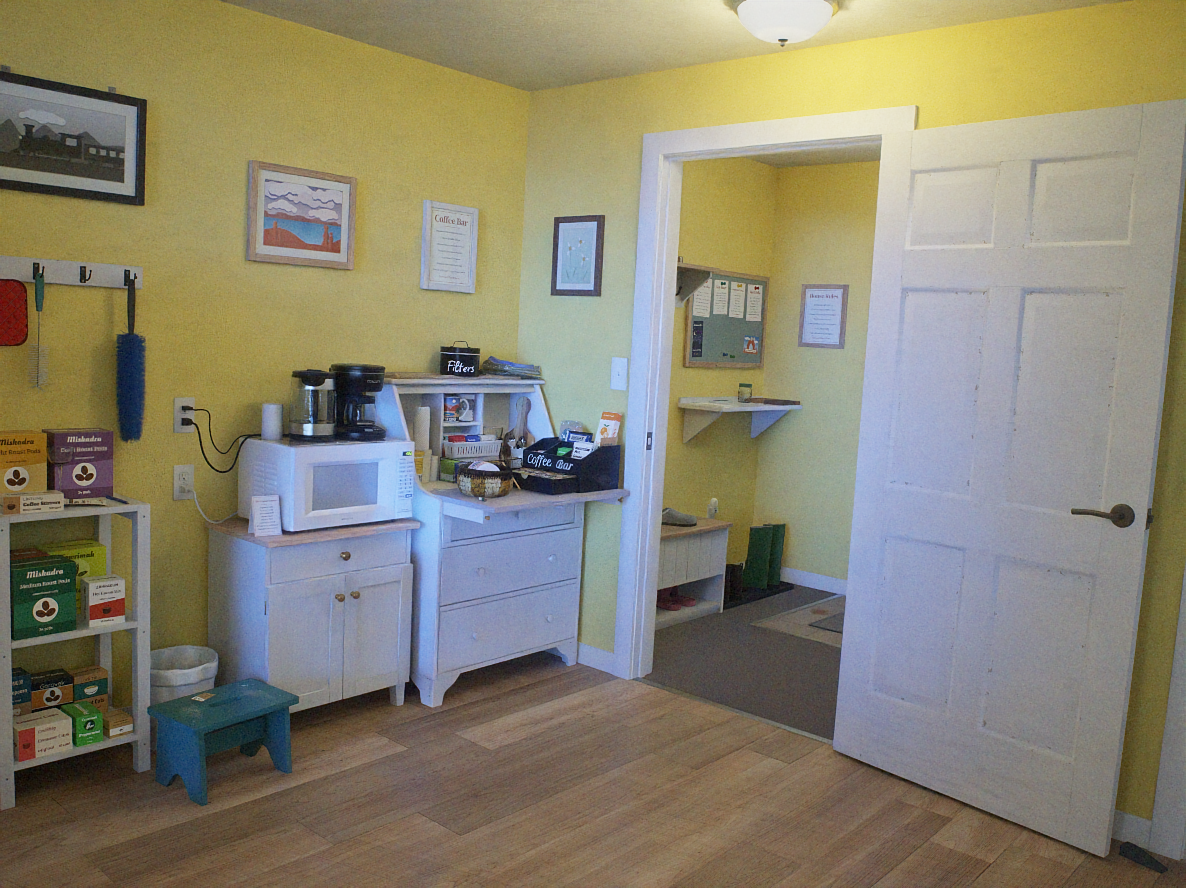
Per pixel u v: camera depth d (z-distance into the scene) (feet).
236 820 8.871
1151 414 8.517
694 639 15.136
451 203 13.168
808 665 14.167
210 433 10.720
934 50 10.212
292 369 11.674
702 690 12.930
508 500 11.611
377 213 12.320
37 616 8.855
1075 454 9.035
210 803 9.154
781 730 11.708
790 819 9.490
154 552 10.654
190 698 9.664
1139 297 8.564
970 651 9.847
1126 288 8.646
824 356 18.440
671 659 14.128
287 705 9.766
